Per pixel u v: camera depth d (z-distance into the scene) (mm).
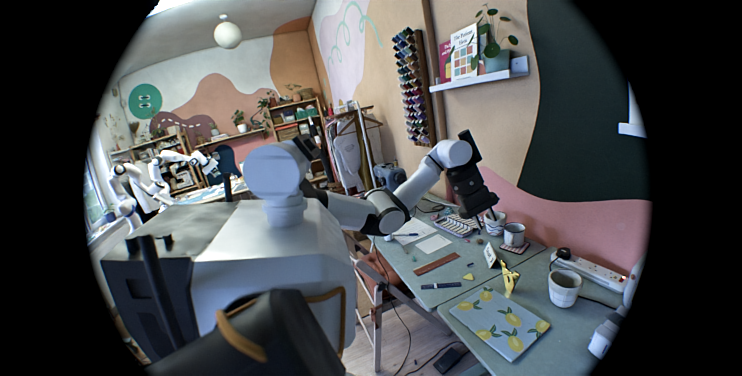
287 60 4200
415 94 1499
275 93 4284
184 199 2708
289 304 177
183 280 249
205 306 230
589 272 753
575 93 754
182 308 258
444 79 1324
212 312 233
